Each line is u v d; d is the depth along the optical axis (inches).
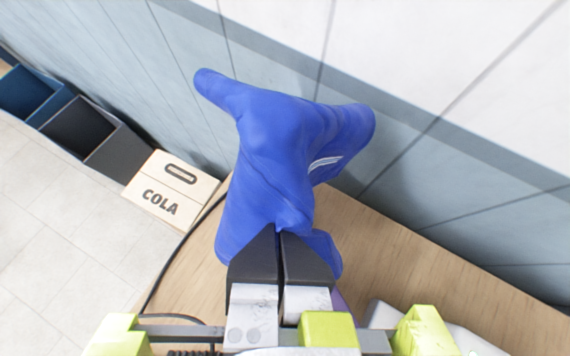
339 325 4.00
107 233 47.85
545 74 6.58
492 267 17.58
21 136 54.37
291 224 6.23
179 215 31.13
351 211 14.95
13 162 52.26
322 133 6.66
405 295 13.44
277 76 12.43
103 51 22.21
